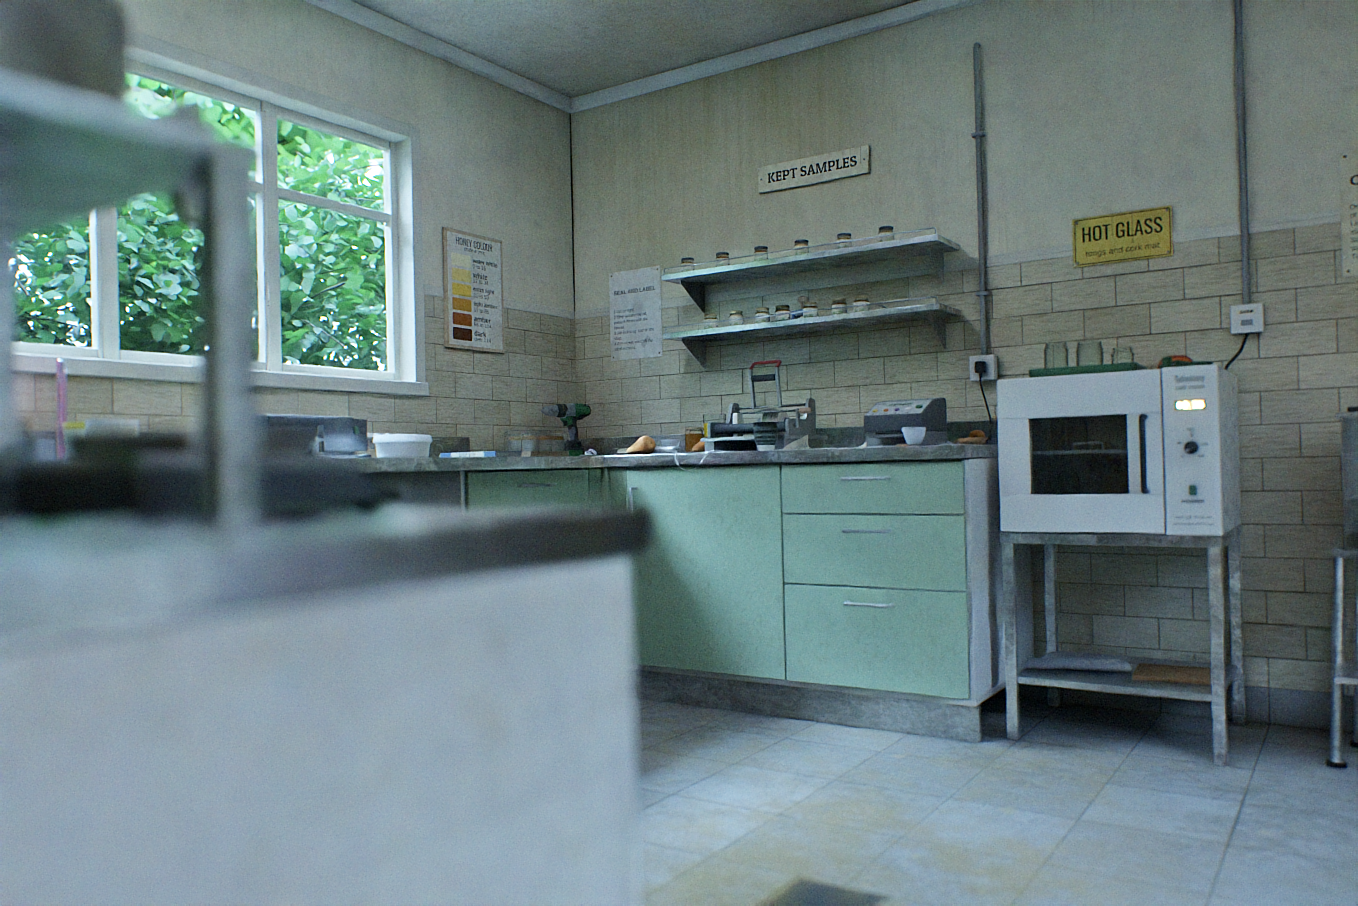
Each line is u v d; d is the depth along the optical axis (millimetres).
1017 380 2980
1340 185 2986
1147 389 2789
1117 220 3319
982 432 3438
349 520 769
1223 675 2691
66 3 670
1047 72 3448
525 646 743
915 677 3020
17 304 4069
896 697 3074
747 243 4088
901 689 3044
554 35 3878
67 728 481
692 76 4174
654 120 4334
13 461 937
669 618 3501
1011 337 3513
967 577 2948
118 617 502
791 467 3242
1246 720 3126
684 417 4252
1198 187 3199
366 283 5086
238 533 627
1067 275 3411
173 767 523
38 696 471
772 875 2042
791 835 2260
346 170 5086
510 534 733
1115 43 3330
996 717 3251
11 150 697
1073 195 3404
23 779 465
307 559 592
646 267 4360
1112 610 3339
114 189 796
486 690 710
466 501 3101
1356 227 2965
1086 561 3382
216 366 720
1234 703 3090
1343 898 1875
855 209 3833
